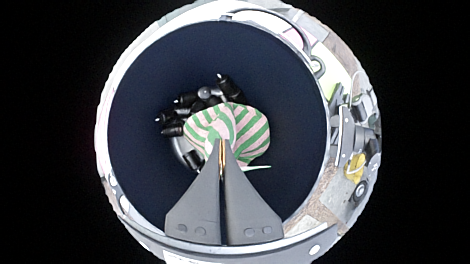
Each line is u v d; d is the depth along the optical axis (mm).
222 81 291
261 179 274
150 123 273
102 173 597
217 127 150
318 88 148
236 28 153
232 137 145
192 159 345
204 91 322
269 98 283
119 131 162
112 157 131
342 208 1506
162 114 280
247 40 178
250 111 333
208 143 132
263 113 336
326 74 422
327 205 1442
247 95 354
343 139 195
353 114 290
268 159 297
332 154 220
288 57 164
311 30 1378
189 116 328
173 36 144
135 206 133
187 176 340
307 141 193
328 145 148
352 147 180
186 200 55
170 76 249
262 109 333
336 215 1495
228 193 64
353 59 1541
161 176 261
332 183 1430
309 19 1392
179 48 185
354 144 172
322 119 159
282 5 947
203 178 69
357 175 1262
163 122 286
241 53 218
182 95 316
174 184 276
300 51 131
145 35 370
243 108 307
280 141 272
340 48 1466
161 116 281
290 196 179
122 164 159
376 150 94
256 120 296
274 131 299
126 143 184
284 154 249
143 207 151
